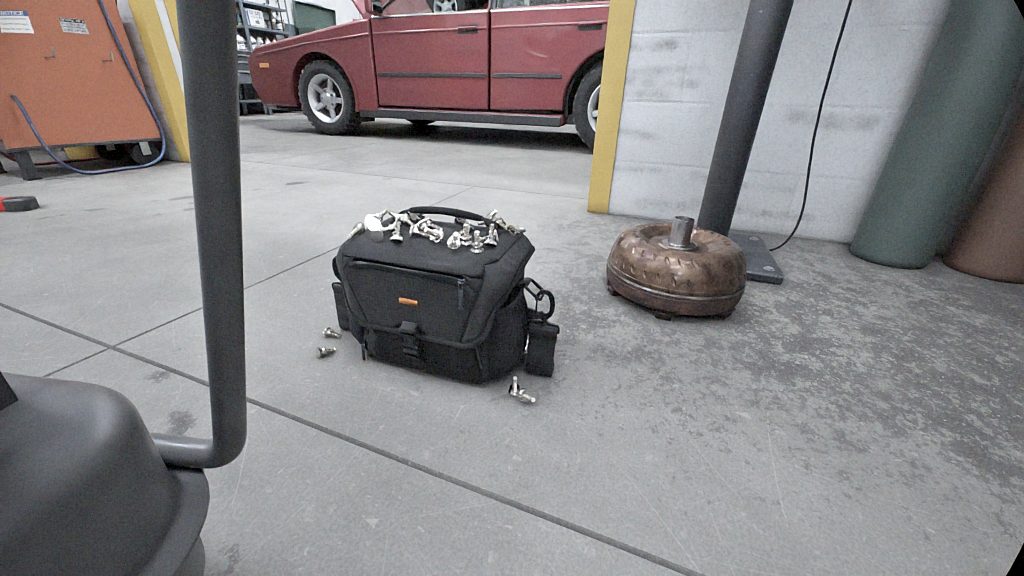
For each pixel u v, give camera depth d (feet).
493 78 10.084
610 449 1.751
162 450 0.941
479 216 2.103
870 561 1.353
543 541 1.386
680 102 4.381
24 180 6.146
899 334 2.660
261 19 20.680
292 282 3.175
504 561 1.324
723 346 2.489
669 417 1.932
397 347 2.165
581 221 4.828
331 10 25.501
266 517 1.444
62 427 0.689
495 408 1.967
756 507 1.517
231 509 1.469
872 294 3.196
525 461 1.687
